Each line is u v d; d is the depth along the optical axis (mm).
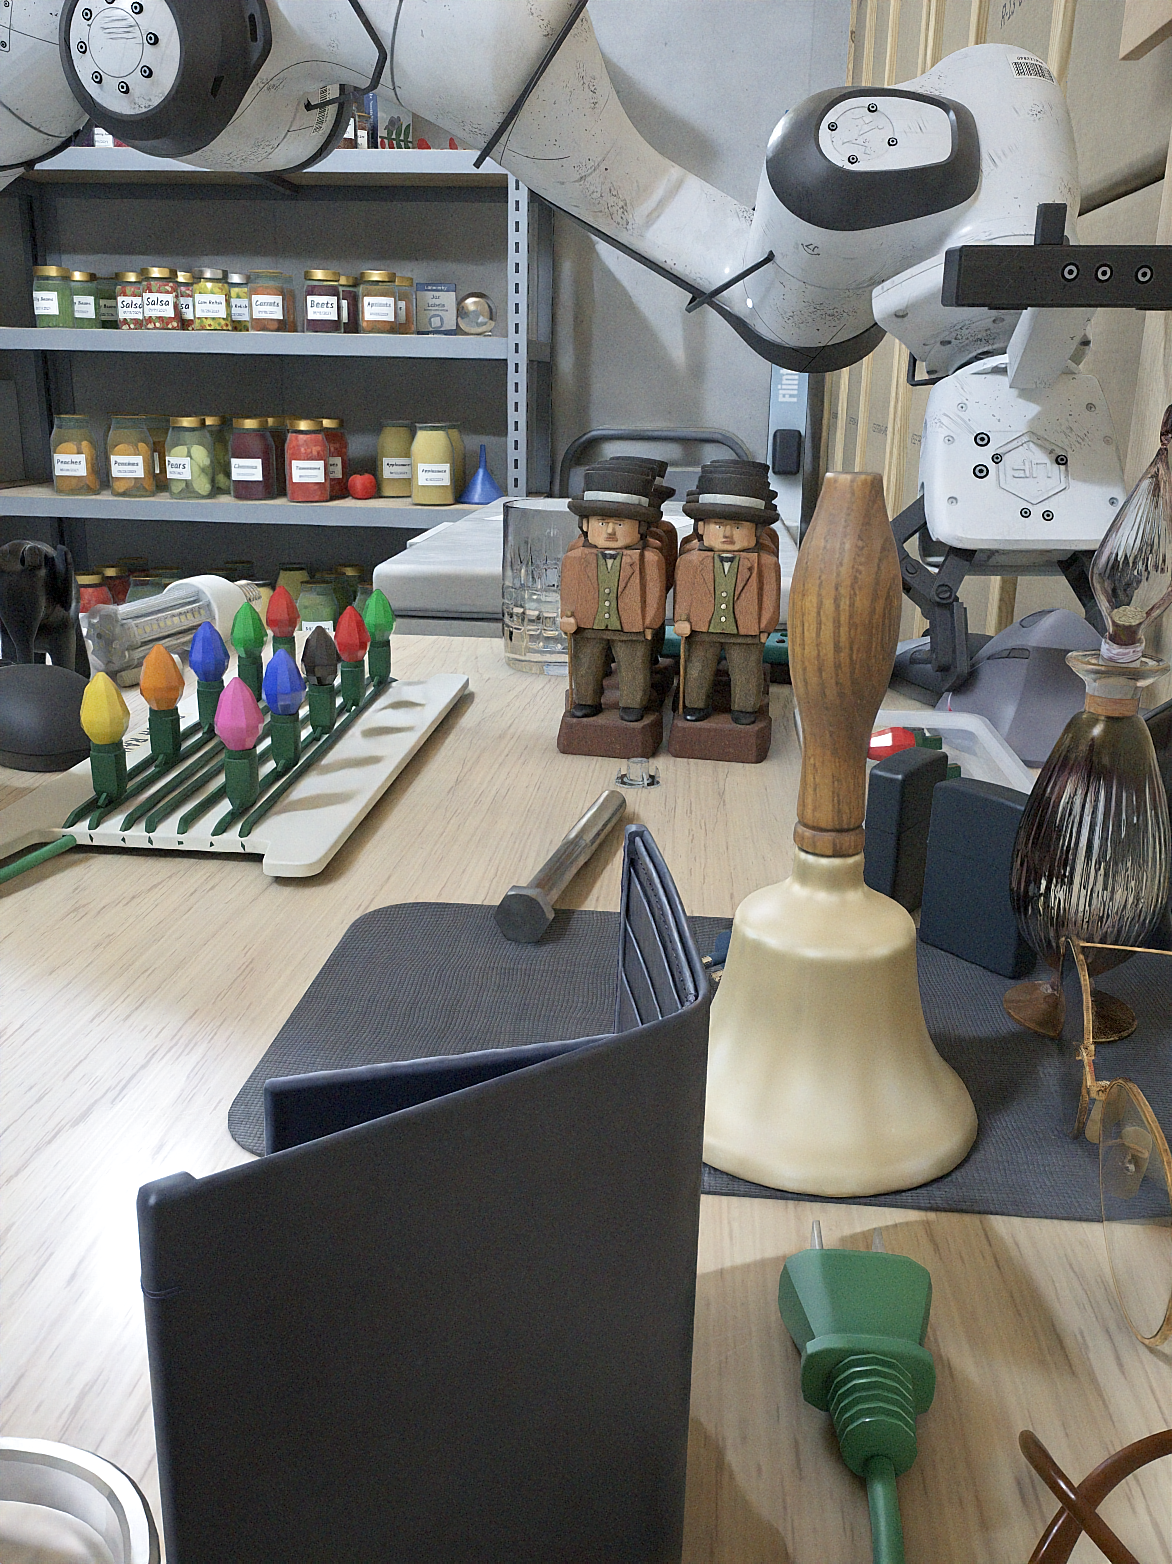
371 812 563
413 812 564
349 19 736
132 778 564
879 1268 252
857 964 305
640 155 819
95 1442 230
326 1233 139
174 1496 139
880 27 2382
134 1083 346
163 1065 355
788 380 2956
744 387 3092
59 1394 240
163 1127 326
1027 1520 218
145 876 487
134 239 3121
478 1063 162
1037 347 654
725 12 2872
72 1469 90
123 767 521
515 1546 171
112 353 3202
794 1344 257
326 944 432
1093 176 951
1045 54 1128
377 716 678
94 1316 260
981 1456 231
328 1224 139
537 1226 158
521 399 2688
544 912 429
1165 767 414
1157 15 728
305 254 3095
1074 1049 297
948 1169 310
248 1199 132
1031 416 686
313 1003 389
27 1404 238
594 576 631
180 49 713
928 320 687
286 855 481
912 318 685
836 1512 219
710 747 648
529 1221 157
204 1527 142
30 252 3137
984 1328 262
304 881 485
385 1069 159
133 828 505
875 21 2477
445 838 533
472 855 515
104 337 2730
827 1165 301
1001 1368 252
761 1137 307
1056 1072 359
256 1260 135
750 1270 278
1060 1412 241
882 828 446
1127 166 876
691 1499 221
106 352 3186
